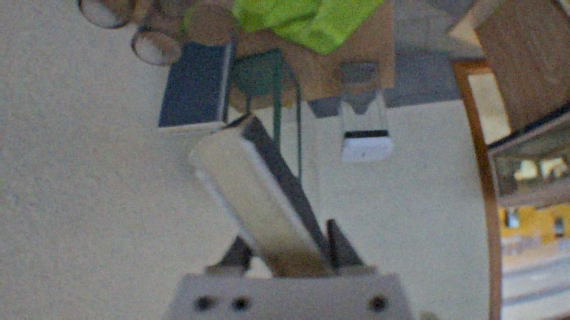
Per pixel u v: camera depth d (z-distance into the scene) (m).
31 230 0.238
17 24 0.218
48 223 0.264
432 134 1.562
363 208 1.609
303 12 0.404
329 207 1.696
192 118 0.429
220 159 0.124
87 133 0.341
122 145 0.405
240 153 0.124
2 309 0.169
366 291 0.088
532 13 0.894
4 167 0.213
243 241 0.139
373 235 1.535
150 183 0.458
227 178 0.126
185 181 0.553
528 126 0.917
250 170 0.126
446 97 1.584
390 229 1.505
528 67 0.994
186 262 0.518
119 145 0.399
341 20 0.436
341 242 0.136
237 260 0.125
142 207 0.432
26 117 0.246
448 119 1.542
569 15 0.651
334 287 0.091
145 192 0.443
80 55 0.327
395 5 1.325
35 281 0.226
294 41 0.483
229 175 0.126
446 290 1.261
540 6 0.827
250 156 0.122
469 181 1.387
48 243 0.258
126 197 0.401
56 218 0.277
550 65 0.846
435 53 1.685
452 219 1.371
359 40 0.487
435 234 1.388
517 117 1.101
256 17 0.422
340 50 0.521
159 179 0.481
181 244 0.513
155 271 0.434
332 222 0.153
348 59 0.548
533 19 0.898
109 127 0.381
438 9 1.295
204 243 0.585
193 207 0.567
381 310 0.079
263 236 0.134
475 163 1.399
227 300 0.086
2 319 0.164
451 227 1.360
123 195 0.396
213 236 0.622
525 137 0.927
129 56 0.425
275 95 0.484
